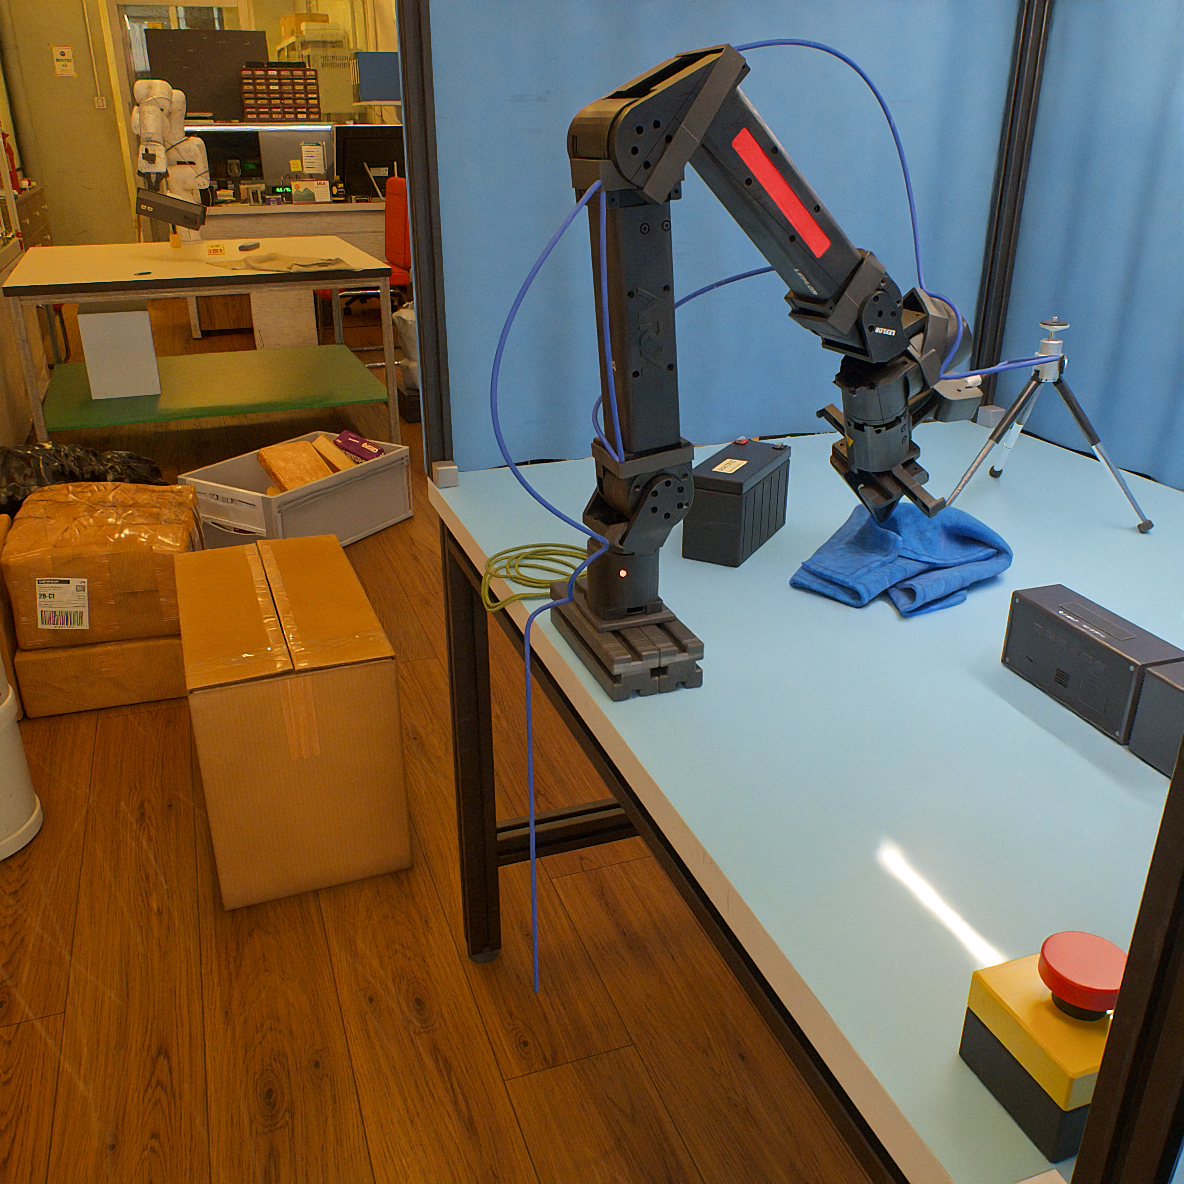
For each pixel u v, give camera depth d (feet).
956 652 3.140
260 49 26.342
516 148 4.356
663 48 4.391
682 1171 4.482
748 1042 5.105
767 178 2.700
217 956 5.638
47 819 6.743
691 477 2.909
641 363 2.740
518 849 5.418
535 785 7.070
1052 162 4.932
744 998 5.359
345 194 21.744
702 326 4.895
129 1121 4.713
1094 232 4.749
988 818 2.399
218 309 21.324
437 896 6.067
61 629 7.704
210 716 5.497
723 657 3.115
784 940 2.046
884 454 3.261
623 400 2.778
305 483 10.798
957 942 2.040
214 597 6.432
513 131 4.326
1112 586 3.575
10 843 6.366
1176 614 3.374
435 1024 5.211
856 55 4.672
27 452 9.955
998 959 1.998
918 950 2.021
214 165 25.865
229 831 5.779
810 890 2.178
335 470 11.339
